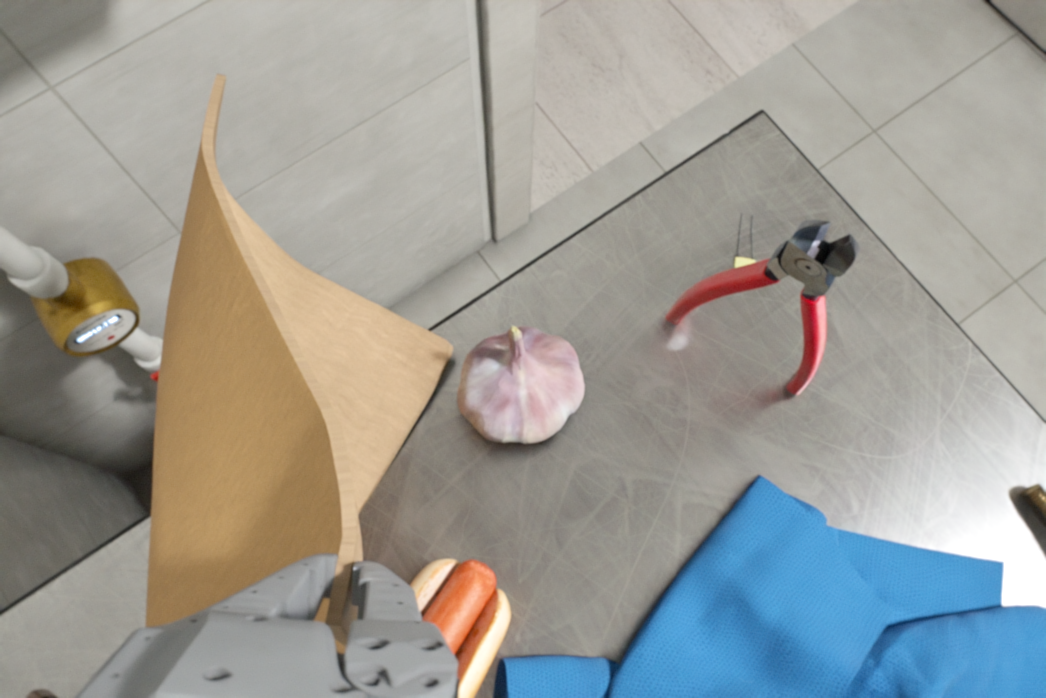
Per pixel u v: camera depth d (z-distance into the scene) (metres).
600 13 1.525
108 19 0.603
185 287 0.345
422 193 1.112
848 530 0.410
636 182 1.434
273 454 0.287
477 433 0.422
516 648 0.394
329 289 0.445
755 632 0.371
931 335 0.438
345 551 0.236
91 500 1.100
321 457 0.266
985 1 1.538
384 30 0.796
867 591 0.387
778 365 0.433
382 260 1.206
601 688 0.375
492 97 1.004
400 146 0.983
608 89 1.483
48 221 0.734
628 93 1.481
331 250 1.089
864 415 0.426
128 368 1.023
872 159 1.449
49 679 0.389
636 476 0.417
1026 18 1.490
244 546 0.296
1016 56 1.507
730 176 0.462
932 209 1.424
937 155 1.452
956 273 1.393
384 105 0.896
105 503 1.139
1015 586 0.404
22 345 0.857
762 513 0.395
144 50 0.645
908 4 1.535
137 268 0.868
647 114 1.470
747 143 0.467
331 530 0.264
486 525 0.410
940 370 0.433
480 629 0.369
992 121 1.470
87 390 1.007
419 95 0.920
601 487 0.415
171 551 0.326
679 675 0.369
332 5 0.727
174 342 0.348
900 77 1.493
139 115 0.697
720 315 0.440
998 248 1.405
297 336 0.432
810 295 0.336
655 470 0.418
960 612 0.399
